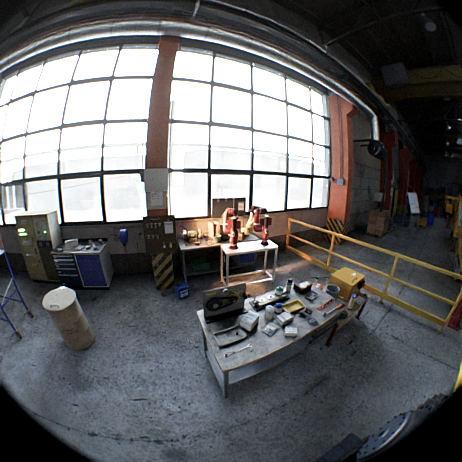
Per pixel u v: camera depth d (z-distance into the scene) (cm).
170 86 264.0
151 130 267.5
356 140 593.0
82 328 138.6
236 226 328.8
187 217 395.2
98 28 132.5
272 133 451.2
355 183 669.0
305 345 139.4
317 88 501.8
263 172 457.5
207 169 396.8
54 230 246.5
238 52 372.7
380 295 234.2
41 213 220.3
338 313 146.1
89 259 257.0
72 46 188.1
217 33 219.7
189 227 402.0
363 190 714.5
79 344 124.9
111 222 326.3
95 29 130.9
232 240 327.0
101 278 270.2
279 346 115.2
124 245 321.0
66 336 114.7
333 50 528.3
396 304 195.4
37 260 213.7
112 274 320.2
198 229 373.9
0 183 166.5
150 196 281.2
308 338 137.5
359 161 666.2
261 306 169.0
